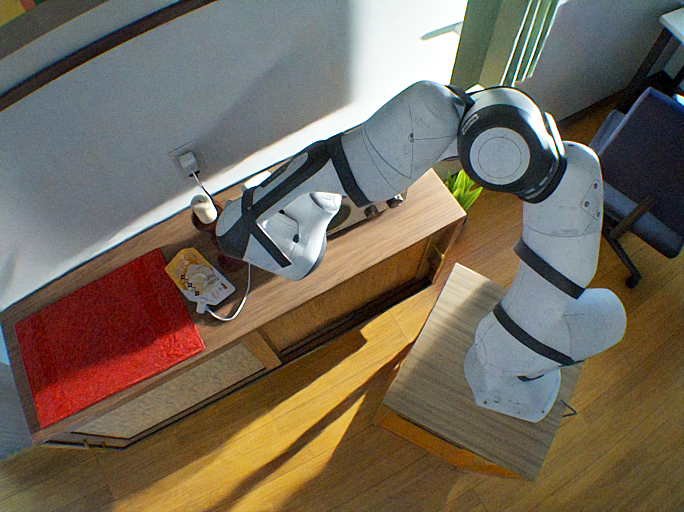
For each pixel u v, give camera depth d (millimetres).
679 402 1659
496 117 504
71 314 1115
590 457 1602
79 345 1083
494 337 674
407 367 1031
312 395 1733
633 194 1282
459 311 1077
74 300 1129
